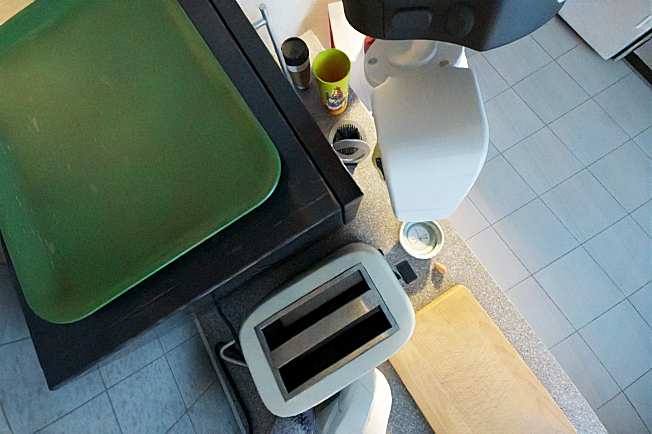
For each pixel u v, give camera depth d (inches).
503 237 54.45
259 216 10.20
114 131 11.17
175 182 10.56
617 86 59.18
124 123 11.22
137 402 13.61
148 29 12.07
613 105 58.41
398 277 14.27
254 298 20.62
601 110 58.36
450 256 20.29
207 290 9.79
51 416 10.33
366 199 21.60
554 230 54.15
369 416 15.26
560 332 50.59
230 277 9.85
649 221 53.39
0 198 10.19
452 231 20.65
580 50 61.39
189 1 12.41
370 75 6.09
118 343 9.62
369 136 22.69
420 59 5.76
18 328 10.96
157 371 15.49
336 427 15.33
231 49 11.78
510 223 54.91
